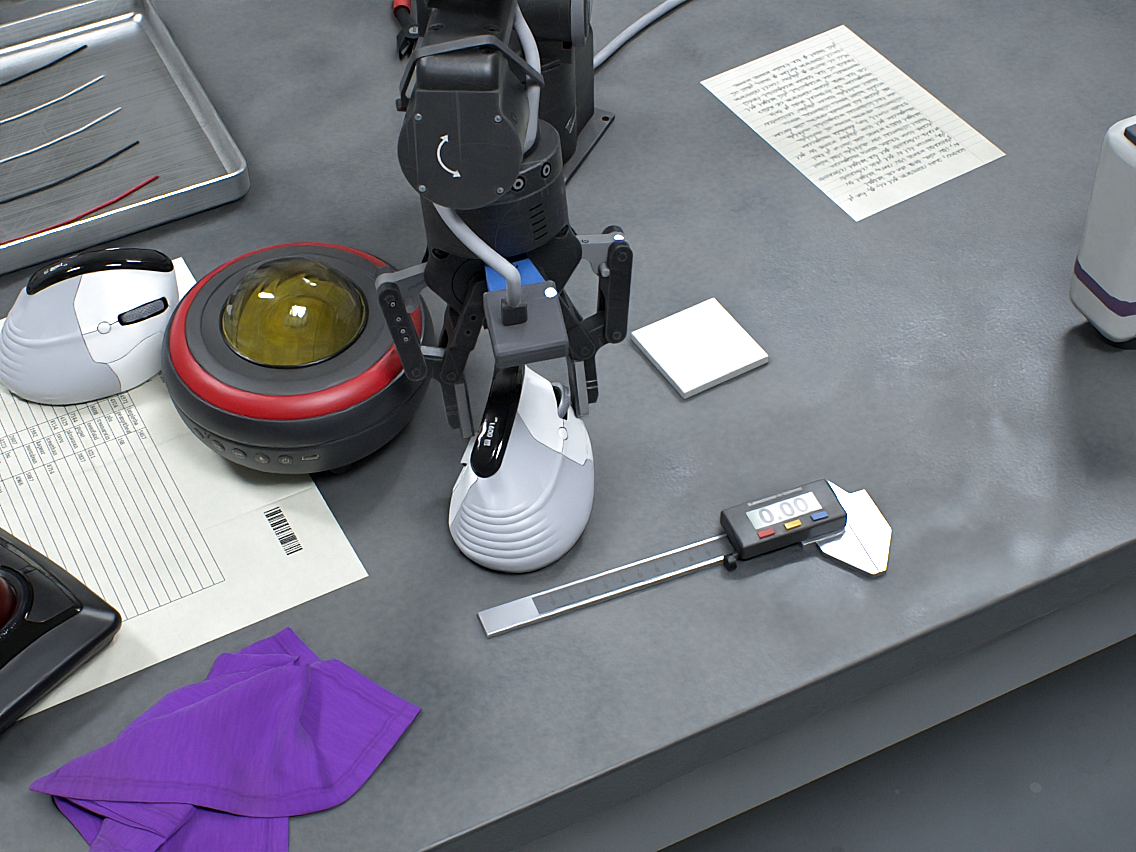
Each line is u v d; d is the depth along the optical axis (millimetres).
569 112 1243
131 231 1230
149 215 1227
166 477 1086
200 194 1235
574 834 1063
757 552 1027
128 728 956
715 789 1102
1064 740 1693
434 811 930
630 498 1067
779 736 1095
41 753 959
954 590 1016
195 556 1045
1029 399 1112
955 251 1204
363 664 992
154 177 1266
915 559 1031
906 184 1250
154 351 1125
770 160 1272
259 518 1063
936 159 1268
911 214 1230
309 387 1028
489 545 1017
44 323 1112
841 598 1014
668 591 1020
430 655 995
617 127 1300
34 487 1084
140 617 1017
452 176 885
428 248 989
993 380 1124
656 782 971
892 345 1146
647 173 1265
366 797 936
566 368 1140
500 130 870
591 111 1299
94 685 987
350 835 922
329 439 1031
